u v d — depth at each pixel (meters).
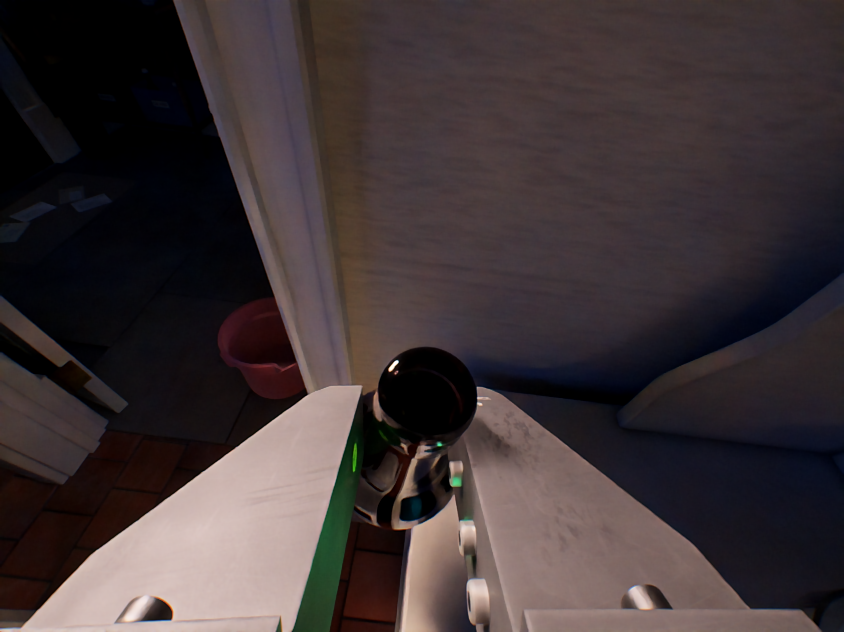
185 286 1.621
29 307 1.472
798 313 0.249
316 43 0.199
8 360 0.875
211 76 0.205
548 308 0.341
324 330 0.384
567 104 0.210
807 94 0.196
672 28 0.180
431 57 0.199
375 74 0.208
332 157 0.248
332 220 0.278
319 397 0.103
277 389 1.239
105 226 1.847
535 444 0.084
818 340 0.249
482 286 0.327
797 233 0.258
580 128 0.219
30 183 2.040
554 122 0.218
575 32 0.185
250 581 0.050
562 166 0.238
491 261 0.304
